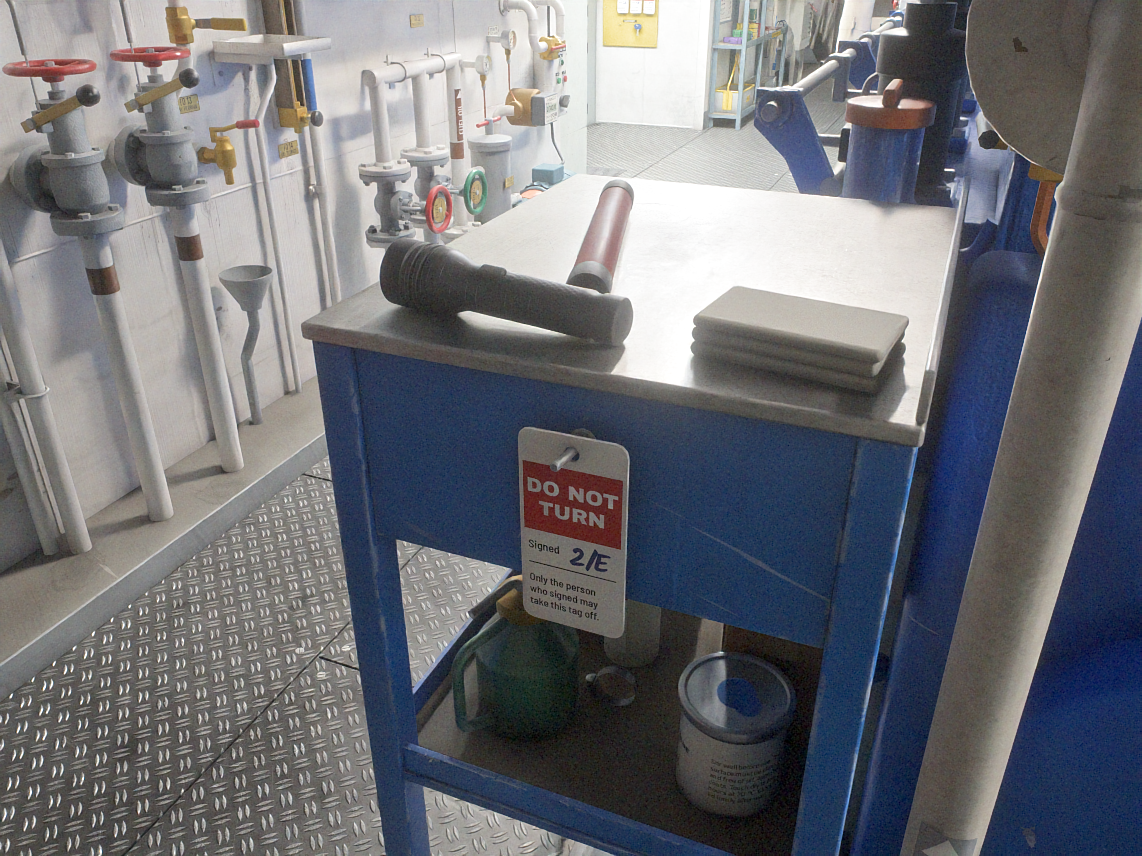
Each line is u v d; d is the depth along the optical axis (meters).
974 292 0.802
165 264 2.017
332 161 2.482
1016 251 0.893
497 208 3.017
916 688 0.987
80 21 1.727
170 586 1.747
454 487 0.614
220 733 1.423
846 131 1.059
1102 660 0.865
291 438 2.255
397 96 2.704
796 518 0.522
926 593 0.935
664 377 0.516
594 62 5.931
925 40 0.967
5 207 1.657
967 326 0.813
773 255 0.715
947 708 0.406
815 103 6.829
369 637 0.708
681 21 5.649
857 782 1.231
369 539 0.660
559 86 3.520
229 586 1.747
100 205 1.633
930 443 1.008
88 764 1.370
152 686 1.513
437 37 2.843
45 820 1.283
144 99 1.697
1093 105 0.293
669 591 0.581
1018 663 0.379
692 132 5.823
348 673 1.538
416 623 1.650
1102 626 0.876
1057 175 0.561
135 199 1.914
